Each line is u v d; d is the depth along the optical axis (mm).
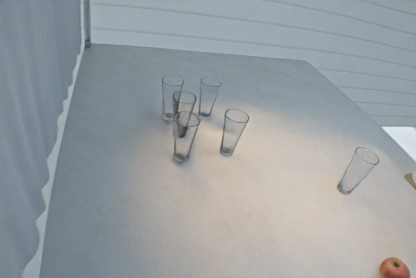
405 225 752
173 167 770
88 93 981
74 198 630
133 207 644
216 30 1839
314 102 1268
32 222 490
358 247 666
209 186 739
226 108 1079
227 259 585
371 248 669
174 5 1673
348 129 1130
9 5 393
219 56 1498
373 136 1126
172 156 805
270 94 1249
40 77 597
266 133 993
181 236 608
